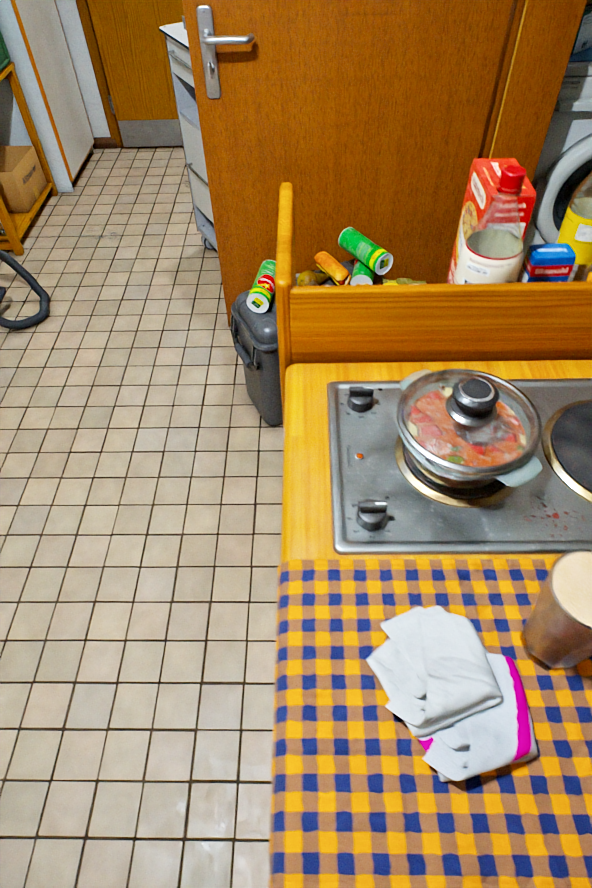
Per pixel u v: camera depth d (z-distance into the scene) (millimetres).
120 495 1775
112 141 3417
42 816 1230
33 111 2782
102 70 3131
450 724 528
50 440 1932
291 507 706
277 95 1631
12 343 2272
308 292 789
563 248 915
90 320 2354
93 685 1405
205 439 1915
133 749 1310
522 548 652
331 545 668
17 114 2794
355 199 1857
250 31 1515
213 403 2023
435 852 476
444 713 509
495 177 858
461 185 1806
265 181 1825
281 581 647
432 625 581
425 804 498
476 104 1625
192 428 1949
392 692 540
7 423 1988
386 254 1612
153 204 2981
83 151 3193
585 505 690
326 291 788
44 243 2758
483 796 501
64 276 2569
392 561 651
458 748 513
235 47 1545
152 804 1238
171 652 1452
